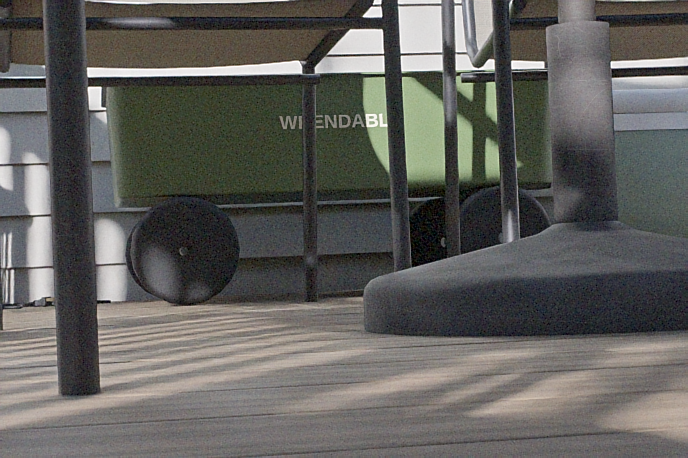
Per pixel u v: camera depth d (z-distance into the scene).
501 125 2.047
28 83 2.302
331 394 0.799
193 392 0.856
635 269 1.257
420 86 2.731
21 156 3.192
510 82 2.051
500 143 2.049
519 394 0.755
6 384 0.966
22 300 3.186
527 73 2.492
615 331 1.240
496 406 0.699
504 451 0.538
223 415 0.713
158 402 0.795
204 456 0.563
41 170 3.205
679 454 0.512
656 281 1.244
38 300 2.967
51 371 1.074
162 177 2.654
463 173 2.750
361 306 2.203
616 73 2.501
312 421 0.668
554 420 0.632
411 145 2.731
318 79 2.413
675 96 3.019
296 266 3.294
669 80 3.451
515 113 2.764
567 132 1.447
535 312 1.256
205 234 2.641
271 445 0.588
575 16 1.457
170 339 1.452
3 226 3.188
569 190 1.446
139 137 2.645
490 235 2.730
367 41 3.330
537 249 1.370
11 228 3.190
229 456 0.561
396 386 0.831
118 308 2.632
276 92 2.685
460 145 2.747
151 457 0.566
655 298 1.241
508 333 1.266
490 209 2.733
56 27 0.858
